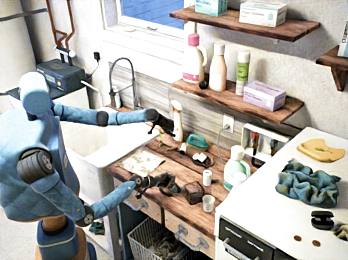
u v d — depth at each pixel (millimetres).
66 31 2982
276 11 1552
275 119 1686
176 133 2349
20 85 1566
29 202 1601
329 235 1219
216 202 1896
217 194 1946
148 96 2601
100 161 2808
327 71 1682
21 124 1590
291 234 1223
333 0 1549
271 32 1533
